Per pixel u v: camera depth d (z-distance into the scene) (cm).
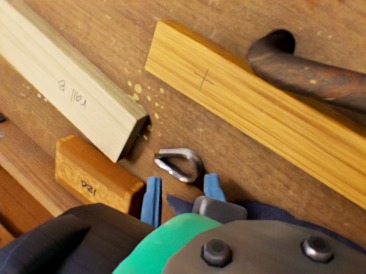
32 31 29.1
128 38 25.9
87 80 27.8
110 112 27.9
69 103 30.5
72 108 30.5
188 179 27.3
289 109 19.2
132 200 30.8
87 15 27.3
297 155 20.1
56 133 37.1
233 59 20.6
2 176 41.7
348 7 17.1
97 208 5.8
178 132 27.1
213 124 24.8
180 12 22.5
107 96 27.2
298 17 18.6
